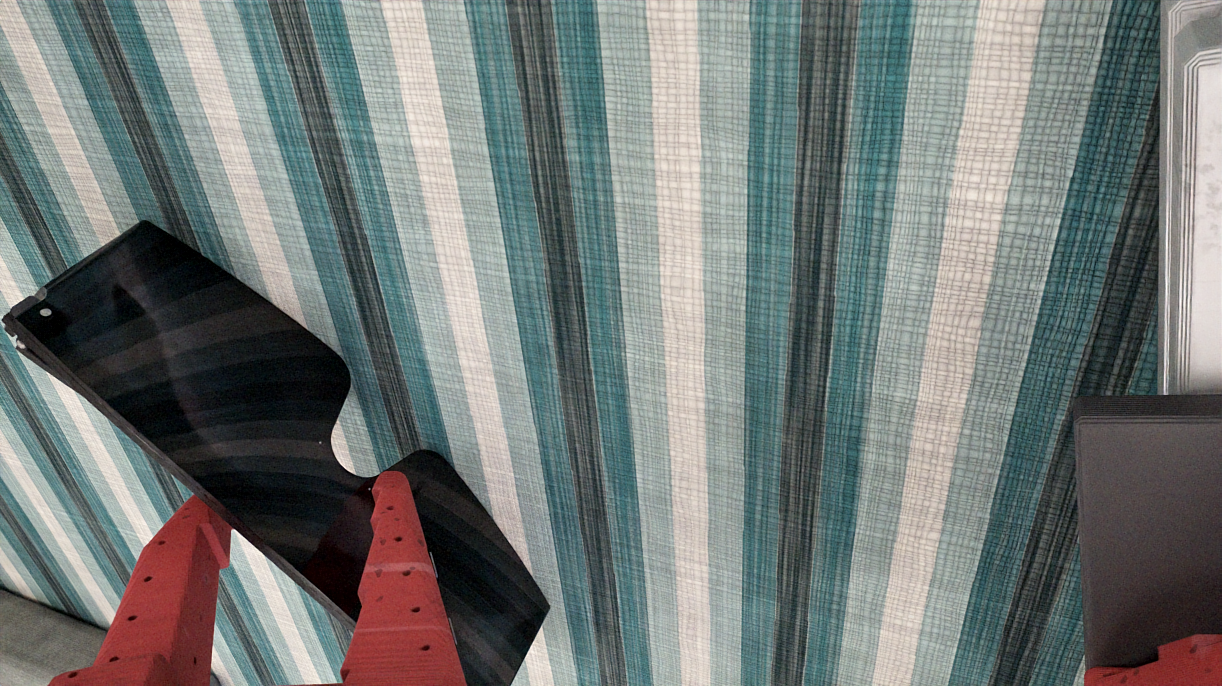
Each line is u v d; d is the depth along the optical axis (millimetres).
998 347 156
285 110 181
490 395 208
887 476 181
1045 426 162
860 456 181
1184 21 108
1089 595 133
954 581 191
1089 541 127
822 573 204
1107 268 141
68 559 346
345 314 210
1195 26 100
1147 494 120
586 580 237
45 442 298
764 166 152
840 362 169
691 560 217
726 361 178
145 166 204
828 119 143
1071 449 163
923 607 199
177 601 177
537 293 185
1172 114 115
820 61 138
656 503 210
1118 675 136
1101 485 121
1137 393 152
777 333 170
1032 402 160
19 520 341
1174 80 104
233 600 317
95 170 211
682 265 169
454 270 190
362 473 244
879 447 178
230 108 185
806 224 155
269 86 178
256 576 300
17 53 198
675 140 155
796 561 205
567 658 262
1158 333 142
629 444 202
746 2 137
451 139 171
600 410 199
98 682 149
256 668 344
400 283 197
